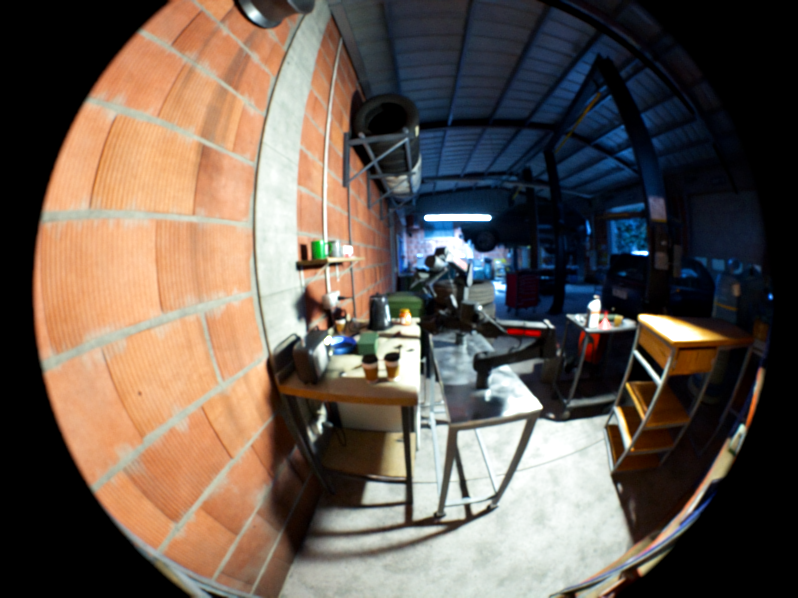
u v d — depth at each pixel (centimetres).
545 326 62.1
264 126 56.6
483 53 180.4
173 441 20.7
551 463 87.5
